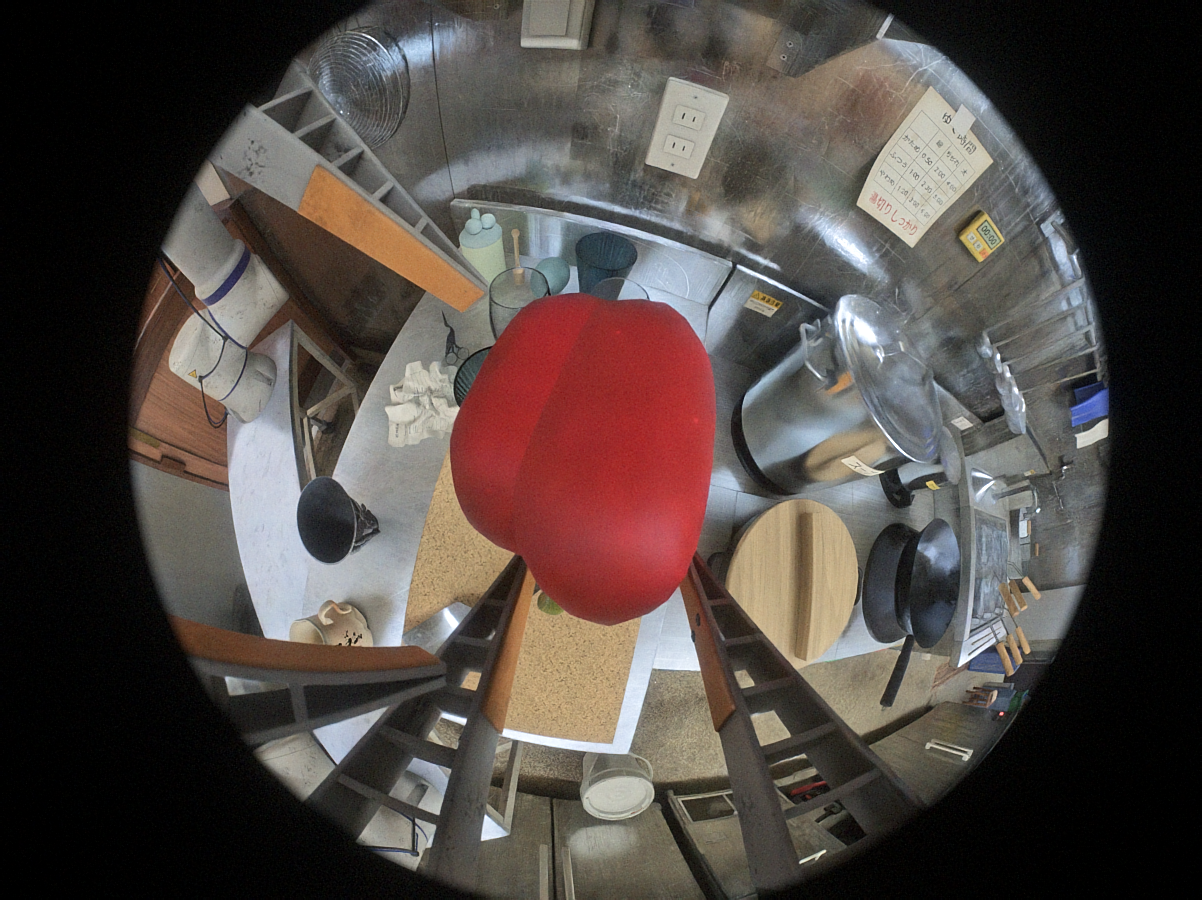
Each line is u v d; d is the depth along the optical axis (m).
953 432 0.621
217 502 0.445
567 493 0.052
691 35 0.156
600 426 0.055
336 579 0.269
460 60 0.186
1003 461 0.525
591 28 0.160
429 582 0.299
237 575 0.495
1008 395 0.332
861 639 0.492
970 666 1.054
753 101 0.217
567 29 0.148
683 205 0.390
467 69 0.201
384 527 0.312
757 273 0.448
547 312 0.069
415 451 0.353
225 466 0.494
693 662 0.440
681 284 0.496
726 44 0.157
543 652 0.297
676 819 0.529
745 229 0.399
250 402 0.409
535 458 0.057
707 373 0.070
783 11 0.095
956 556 0.473
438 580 0.303
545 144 0.324
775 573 0.417
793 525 0.451
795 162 0.273
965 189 0.167
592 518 0.050
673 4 0.121
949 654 0.404
